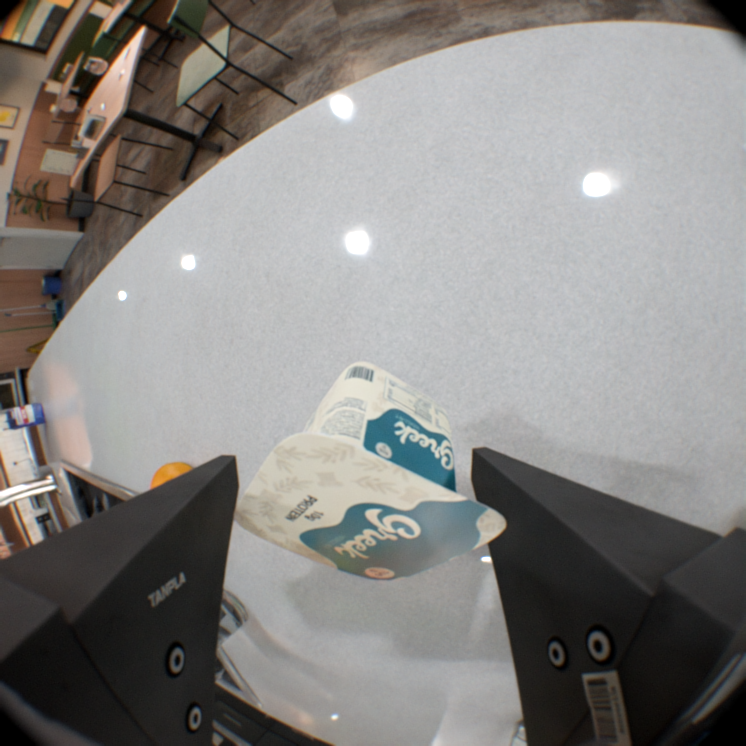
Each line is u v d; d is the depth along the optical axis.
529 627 0.052
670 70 0.084
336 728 0.318
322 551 0.091
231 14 1.412
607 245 0.134
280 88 1.316
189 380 0.289
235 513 0.085
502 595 0.068
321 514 0.076
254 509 0.081
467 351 0.176
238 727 0.867
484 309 0.169
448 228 0.171
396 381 0.103
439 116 0.160
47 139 1.667
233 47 1.429
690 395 0.121
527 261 0.155
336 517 0.076
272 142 0.214
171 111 1.754
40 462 2.600
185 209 0.267
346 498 0.070
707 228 0.103
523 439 0.168
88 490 0.732
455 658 0.205
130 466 0.399
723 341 0.108
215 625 0.059
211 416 0.280
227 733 0.808
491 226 0.160
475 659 0.197
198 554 0.060
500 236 0.159
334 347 0.213
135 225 2.033
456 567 0.195
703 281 0.110
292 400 0.234
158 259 0.295
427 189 0.172
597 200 0.132
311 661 0.291
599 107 0.117
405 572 0.094
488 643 0.191
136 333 0.332
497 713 0.193
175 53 1.731
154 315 0.307
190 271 0.270
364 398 0.088
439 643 0.210
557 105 0.128
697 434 0.120
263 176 0.221
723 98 0.069
